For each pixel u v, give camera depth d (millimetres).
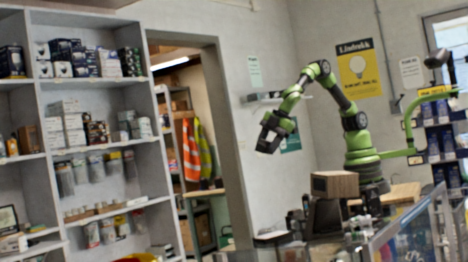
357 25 5907
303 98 5807
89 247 3332
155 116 3699
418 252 2548
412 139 2097
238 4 5314
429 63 1995
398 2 5666
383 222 1678
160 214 3743
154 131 3713
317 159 6259
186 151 6601
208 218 7051
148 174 3767
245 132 5098
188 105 7068
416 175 5718
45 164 2904
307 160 6076
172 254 3667
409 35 5640
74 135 3125
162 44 4494
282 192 5497
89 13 3318
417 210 1863
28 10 2930
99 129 3301
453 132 3271
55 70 3081
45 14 3092
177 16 4506
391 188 2206
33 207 2983
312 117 6250
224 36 5059
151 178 3757
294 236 5562
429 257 2676
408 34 5644
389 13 5724
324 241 5370
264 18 5770
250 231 4882
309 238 1576
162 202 3726
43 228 2832
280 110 1883
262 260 4994
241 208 4894
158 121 3710
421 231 2693
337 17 6010
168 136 7262
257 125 5298
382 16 5764
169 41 4426
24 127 2855
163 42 4420
